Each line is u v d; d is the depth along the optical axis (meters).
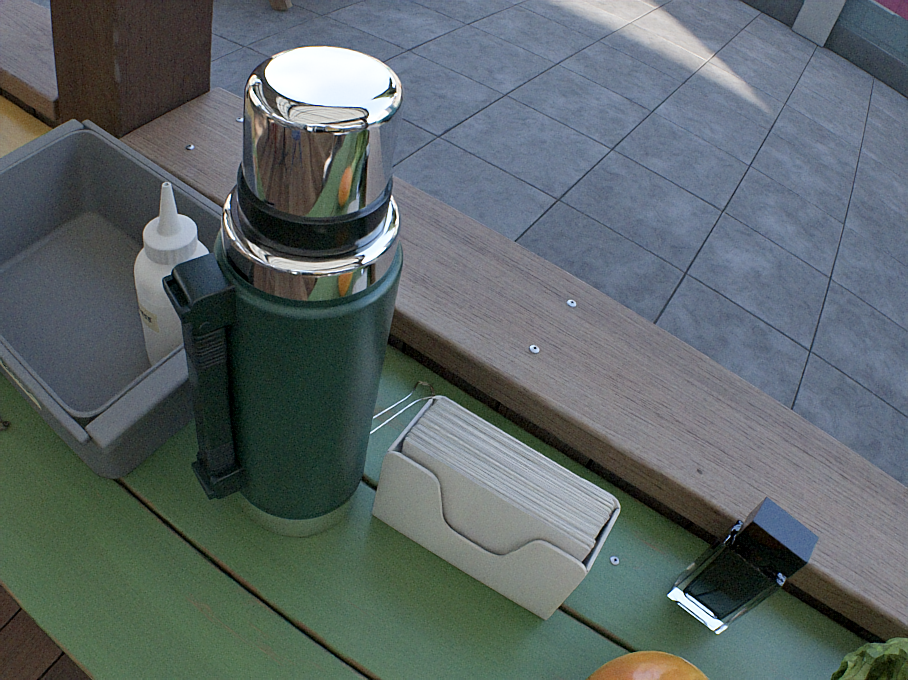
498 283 0.670
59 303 0.596
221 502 0.527
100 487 0.507
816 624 0.569
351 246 0.331
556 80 3.112
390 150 0.310
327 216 0.312
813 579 0.553
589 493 0.481
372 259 0.338
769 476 0.597
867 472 0.628
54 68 0.761
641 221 2.540
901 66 4.513
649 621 0.543
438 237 0.692
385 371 0.641
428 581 0.527
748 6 4.882
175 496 0.520
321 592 0.502
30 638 1.216
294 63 0.293
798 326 2.385
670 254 2.457
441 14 3.346
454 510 0.503
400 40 3.059
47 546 0.465
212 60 2.670
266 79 0.280
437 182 2.411
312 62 0.296
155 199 0.603
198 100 0.762
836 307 2.522
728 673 0.526
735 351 2.219
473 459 0.479
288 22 2.993
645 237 2.484
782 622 0.564
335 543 0.529
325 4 3.188
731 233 2.642
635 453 0.581
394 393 0.628
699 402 0.633
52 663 1.203
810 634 0.562
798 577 0.561
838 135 3.628
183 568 0.487
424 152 2.509
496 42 3.247
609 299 0.691
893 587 0.549
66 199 0.639
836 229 2.902
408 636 0.497
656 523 0.603
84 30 0.621
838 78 4.349
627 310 0.687
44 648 1.214
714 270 2.461
